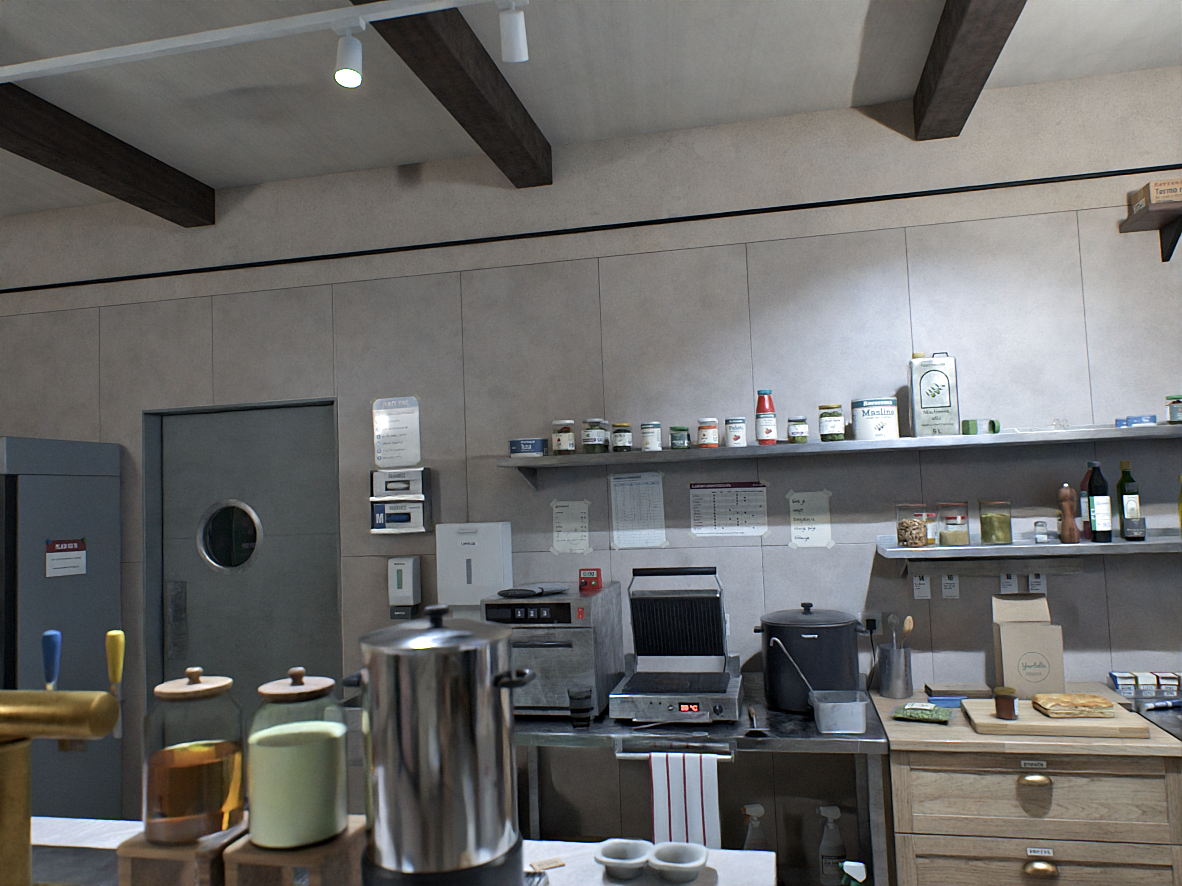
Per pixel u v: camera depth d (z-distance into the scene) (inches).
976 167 130.59
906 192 132.57
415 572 143.94
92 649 150.68
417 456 147.35
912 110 133.04
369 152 145.07
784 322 135.50
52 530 143.77
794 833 131.03
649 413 139.30
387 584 147.40
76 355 163.38
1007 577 126.09
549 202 144.83
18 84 117.60
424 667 53.35
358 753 134.09
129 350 160.96
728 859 68.04
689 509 137.08
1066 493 115.91
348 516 149.59
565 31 109.66
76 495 149.04
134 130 133.18
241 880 58.68
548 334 143.66
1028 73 126.06
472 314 146.73
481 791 53.95
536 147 135.52
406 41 97.77
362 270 151.55
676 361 138.83
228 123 132.05
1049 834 99.99
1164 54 121.95
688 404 138.03
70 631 146.28
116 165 134.79
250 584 157.47
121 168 135.80
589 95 127.51
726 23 109.28
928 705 112.13
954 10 101.48
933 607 128.57
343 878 59.79
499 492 143.98
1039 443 124.18
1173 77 125.44
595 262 142.60
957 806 102.45
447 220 148.61
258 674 156.15
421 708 53.19
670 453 126.26
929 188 131.88
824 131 135.73
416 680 53.31
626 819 136.56
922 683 128.32
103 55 96.67
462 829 53.13
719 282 138.05
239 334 156.14
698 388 137.83
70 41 107.44
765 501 134.52
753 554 134.59
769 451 123.24
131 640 157.48
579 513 140.78
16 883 63.48
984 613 127.01
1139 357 124.45
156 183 143.42
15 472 137.41
